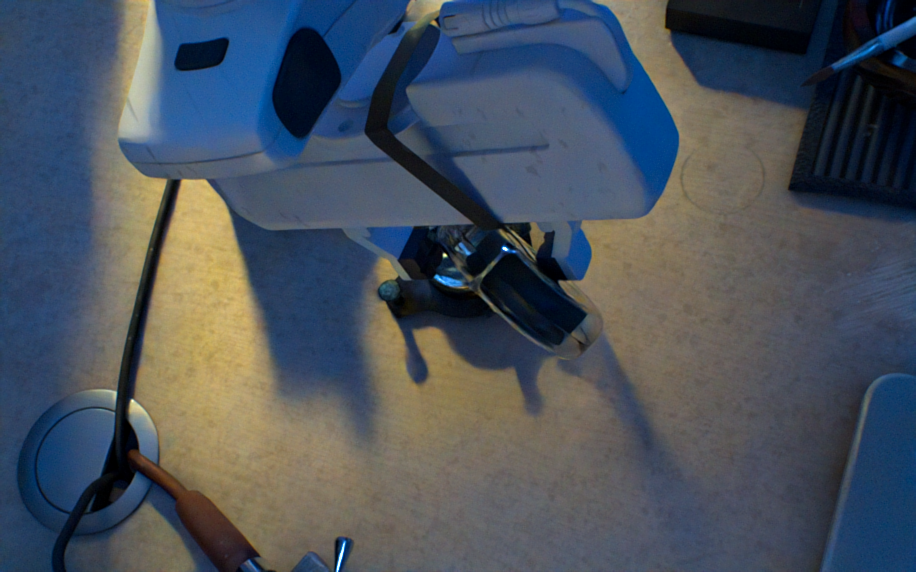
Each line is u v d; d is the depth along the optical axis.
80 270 0.685
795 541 0.573
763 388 0.598
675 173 0.642
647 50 0.669
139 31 0.730
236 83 0.351
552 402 0.614
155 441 0.641
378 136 0.410
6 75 0.736
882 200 0.614
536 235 0.645
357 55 0.371
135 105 0.375
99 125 0.714
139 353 0.662
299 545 0.612
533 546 0.592
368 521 0.610
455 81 0.395
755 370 0.602
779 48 0.651
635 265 0.630
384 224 0.480
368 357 0.639
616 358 0.615
